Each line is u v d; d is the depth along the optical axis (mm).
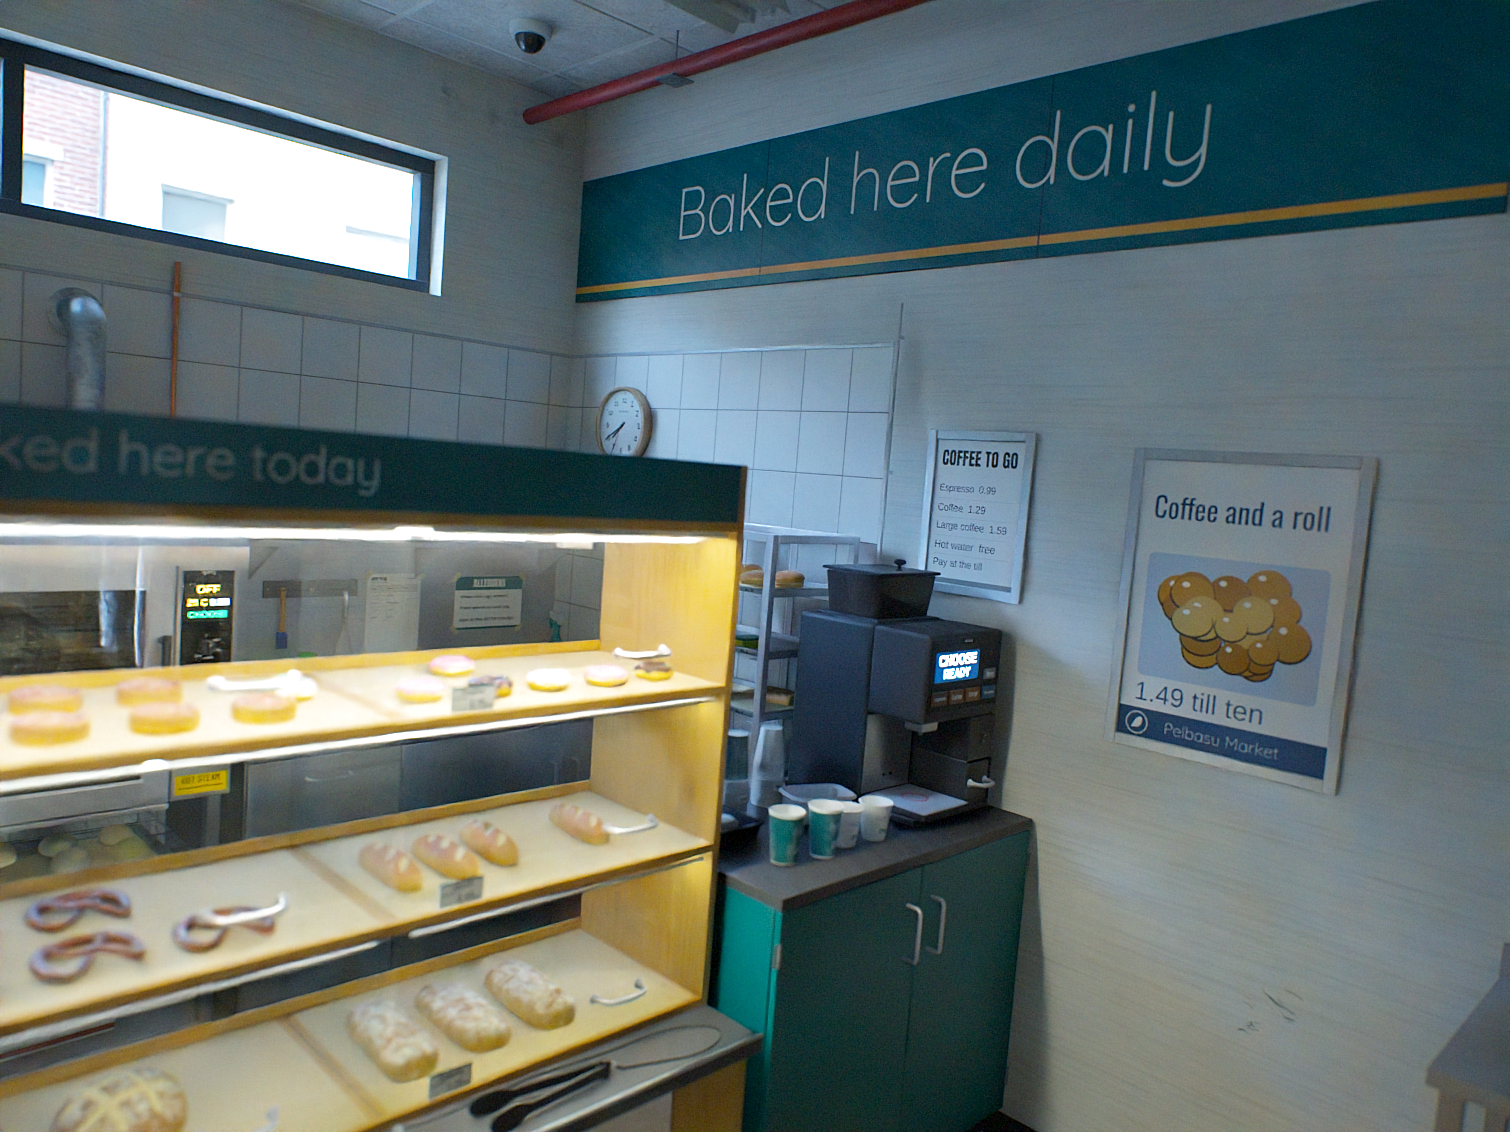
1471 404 2215
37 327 3126
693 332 3901
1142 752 2711
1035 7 2922
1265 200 2487
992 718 2923
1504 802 2175
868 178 3312
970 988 2786
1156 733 2681
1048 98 2879
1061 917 2869
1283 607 2469
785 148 3559
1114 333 2763
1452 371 2238
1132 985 2730
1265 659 2497
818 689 2938
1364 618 2355
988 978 2845
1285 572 2466
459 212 4011
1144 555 2702
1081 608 2828
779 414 3596
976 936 2779
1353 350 2370
